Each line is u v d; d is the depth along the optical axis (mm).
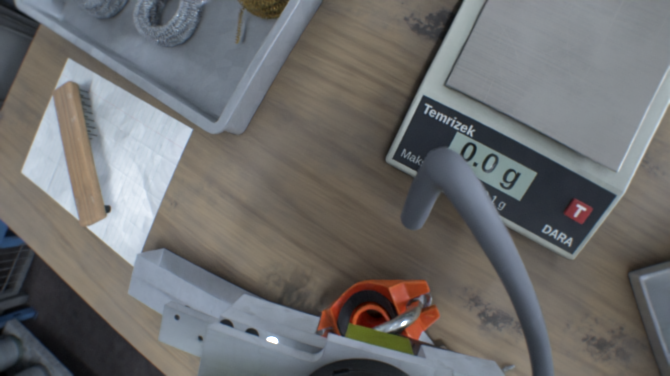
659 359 215
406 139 239
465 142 224
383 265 266
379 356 114
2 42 394
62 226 340
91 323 1392
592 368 229
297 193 282
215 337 118
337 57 280
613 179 197
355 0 279
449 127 226
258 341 119
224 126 250
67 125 305
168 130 312
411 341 175
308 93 284
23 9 308
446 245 257
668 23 185
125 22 329
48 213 346
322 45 283
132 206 318
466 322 251
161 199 310
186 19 288
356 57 277
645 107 187
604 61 193
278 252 284
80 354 1403
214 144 301
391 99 269
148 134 317
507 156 217
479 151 223
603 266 231
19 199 357
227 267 293
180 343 139
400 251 264
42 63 358
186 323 139
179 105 259
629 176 195
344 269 272
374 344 121
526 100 203
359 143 273
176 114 311
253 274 288
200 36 306
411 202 54
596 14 194
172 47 313
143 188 316
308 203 280
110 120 329
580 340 232
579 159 203
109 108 330
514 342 242
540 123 201
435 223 259
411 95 266
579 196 206
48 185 347
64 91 308
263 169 289
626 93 189
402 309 219
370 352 114
